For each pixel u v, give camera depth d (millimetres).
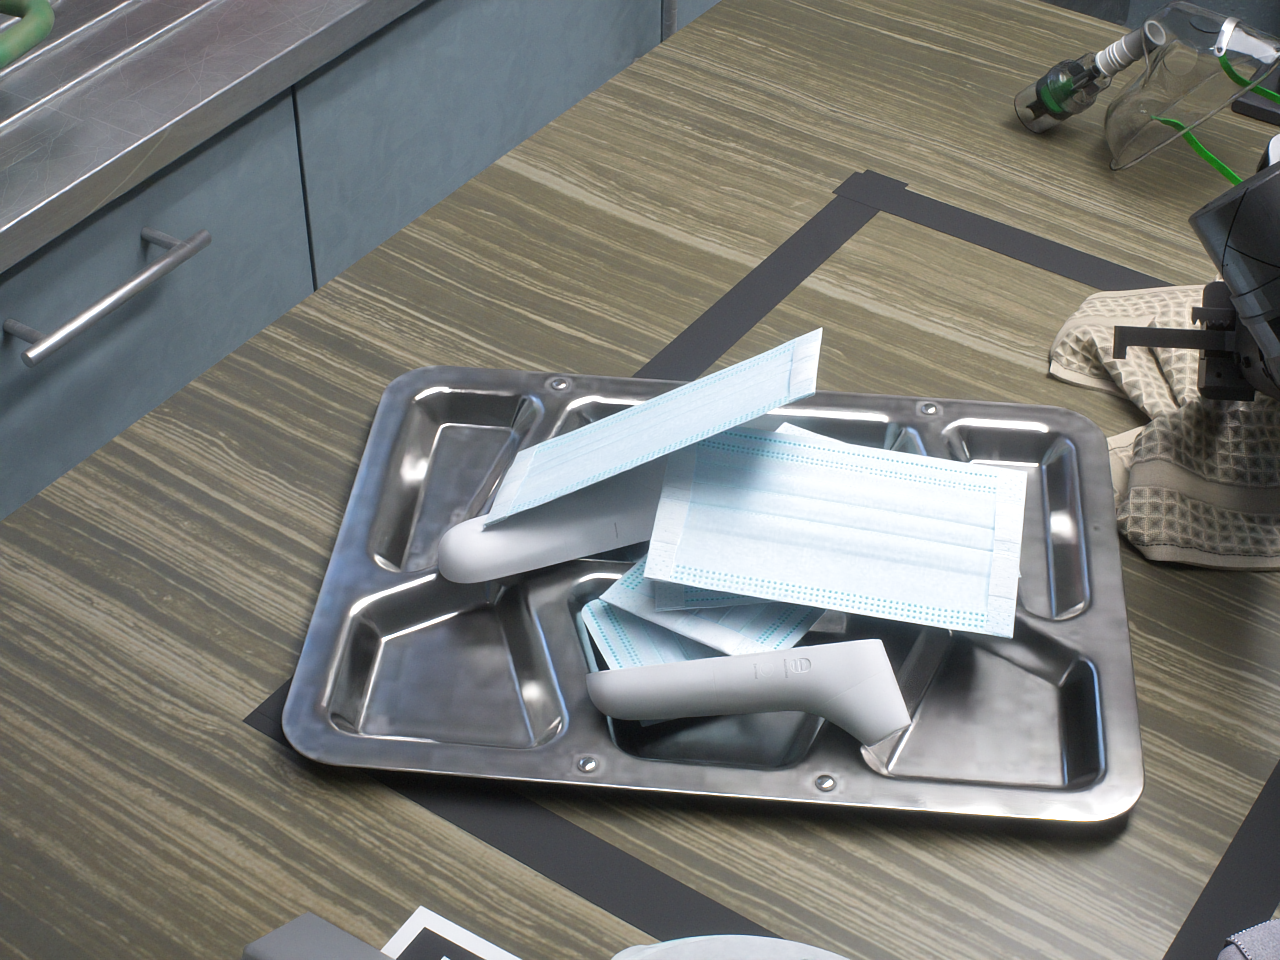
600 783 914
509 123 1755
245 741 953
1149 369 1155
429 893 887
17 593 1026
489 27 1675
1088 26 1499
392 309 1217
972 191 1324
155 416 1137
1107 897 889
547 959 861
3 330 1318
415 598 1012
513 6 1694
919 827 919
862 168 1343
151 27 1468
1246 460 1091
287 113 1490
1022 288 1241
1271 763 950
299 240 1559
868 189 1323
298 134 1514
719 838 913
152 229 1398
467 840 910
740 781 916
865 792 912
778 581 973
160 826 913
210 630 1009
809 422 1120
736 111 1397
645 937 871
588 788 934
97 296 1385
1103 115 1401
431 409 1129
